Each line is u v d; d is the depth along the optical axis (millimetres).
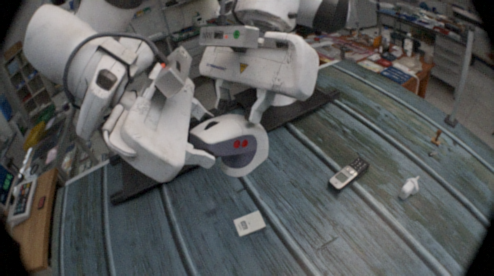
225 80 359
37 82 2417
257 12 295
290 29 325
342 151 693
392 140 677
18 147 1949
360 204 540
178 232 578
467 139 574
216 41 286
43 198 729
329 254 460
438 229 404
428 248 380
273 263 474
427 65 1331
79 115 195
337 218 528
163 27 3105
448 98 2092
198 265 496
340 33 1976
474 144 545
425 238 403
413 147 631
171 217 620
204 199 654
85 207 686
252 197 632
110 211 662
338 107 864
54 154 1009
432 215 440
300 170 672
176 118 274
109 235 586
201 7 3214
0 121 1737
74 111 1436
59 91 2360
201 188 688
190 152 262
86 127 195
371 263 412
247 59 317
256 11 292
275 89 284
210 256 512
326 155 695
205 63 376
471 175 468
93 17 234
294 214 566
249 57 315
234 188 667
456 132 616
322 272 431
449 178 498
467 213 390
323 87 991
